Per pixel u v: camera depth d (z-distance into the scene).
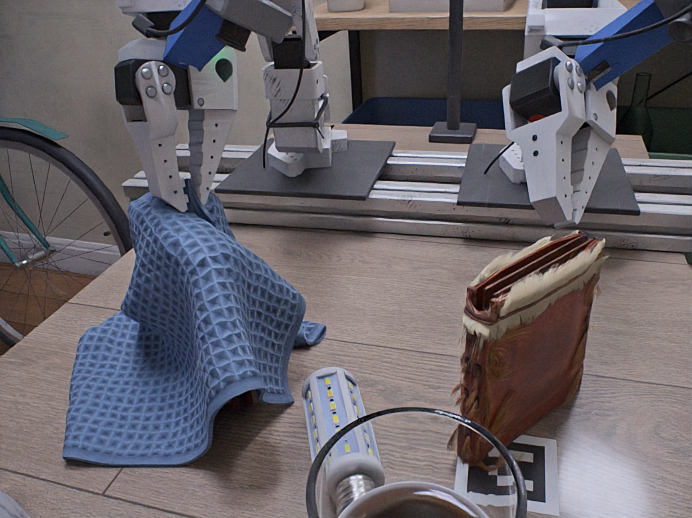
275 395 0.385
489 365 0.305
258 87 1.568
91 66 1.697
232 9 0.280
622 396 0.385
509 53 1.333
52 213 2.047
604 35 0.340
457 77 0.797
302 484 0.340
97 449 0.363
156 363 0.426
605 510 0.313
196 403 0.372
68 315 0.504
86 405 0.391
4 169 2.015
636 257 0.535
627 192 0.545
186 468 0.354
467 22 0.990
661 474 0.331
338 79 1.488
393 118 1.445
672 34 0.315
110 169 1.866
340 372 0.370
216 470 0.352
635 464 0.338
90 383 0.409
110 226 1.397
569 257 0.323
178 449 0.362
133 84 0.336
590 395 0.388
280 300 0.387
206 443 0.341
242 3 0.280
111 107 1.747
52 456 0.368
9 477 0.355
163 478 0.349
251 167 0.653
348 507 0.261
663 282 0.497
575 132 0.340
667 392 0.386
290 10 0.540
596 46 0.340
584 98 0.353
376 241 0.588
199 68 0.354
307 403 0.369
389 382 0.410
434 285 0.513
